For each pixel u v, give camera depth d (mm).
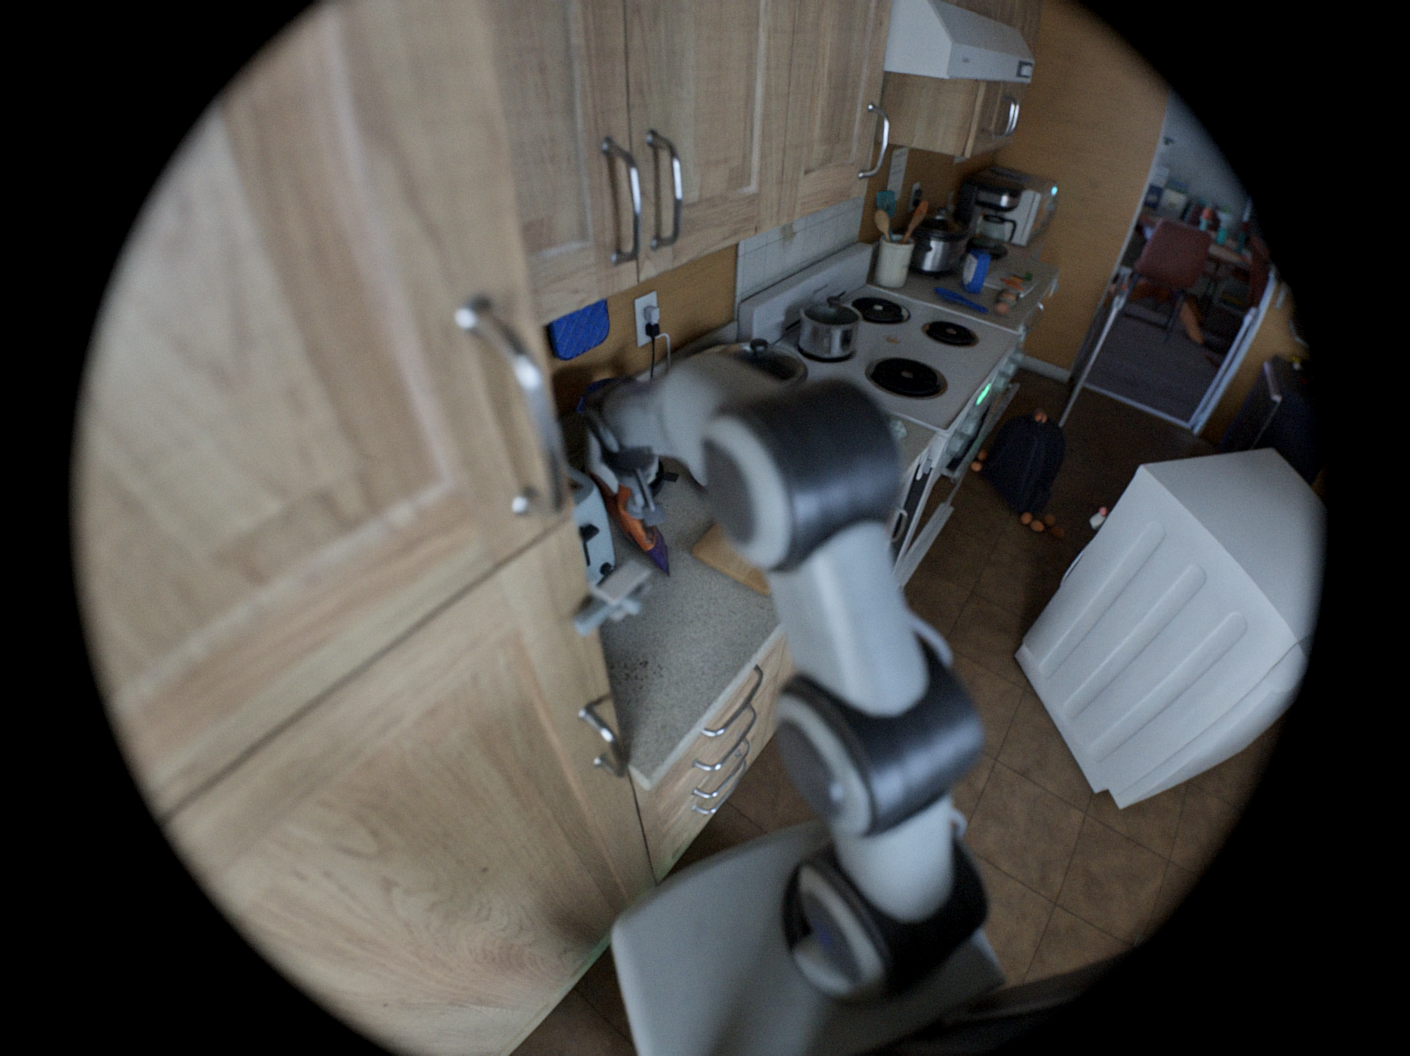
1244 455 1348
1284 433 2229
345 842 350
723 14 617
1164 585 1260
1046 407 3098
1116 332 3940
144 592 192
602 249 651
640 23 538
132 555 184
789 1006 387
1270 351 2437
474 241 249
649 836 992
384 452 265
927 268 2041
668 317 1321
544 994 960
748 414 265
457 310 258
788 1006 387
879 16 871
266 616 243
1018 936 1250
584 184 590
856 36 849
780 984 399
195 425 188
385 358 248
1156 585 1285
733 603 939
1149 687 1318
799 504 253
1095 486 2579
